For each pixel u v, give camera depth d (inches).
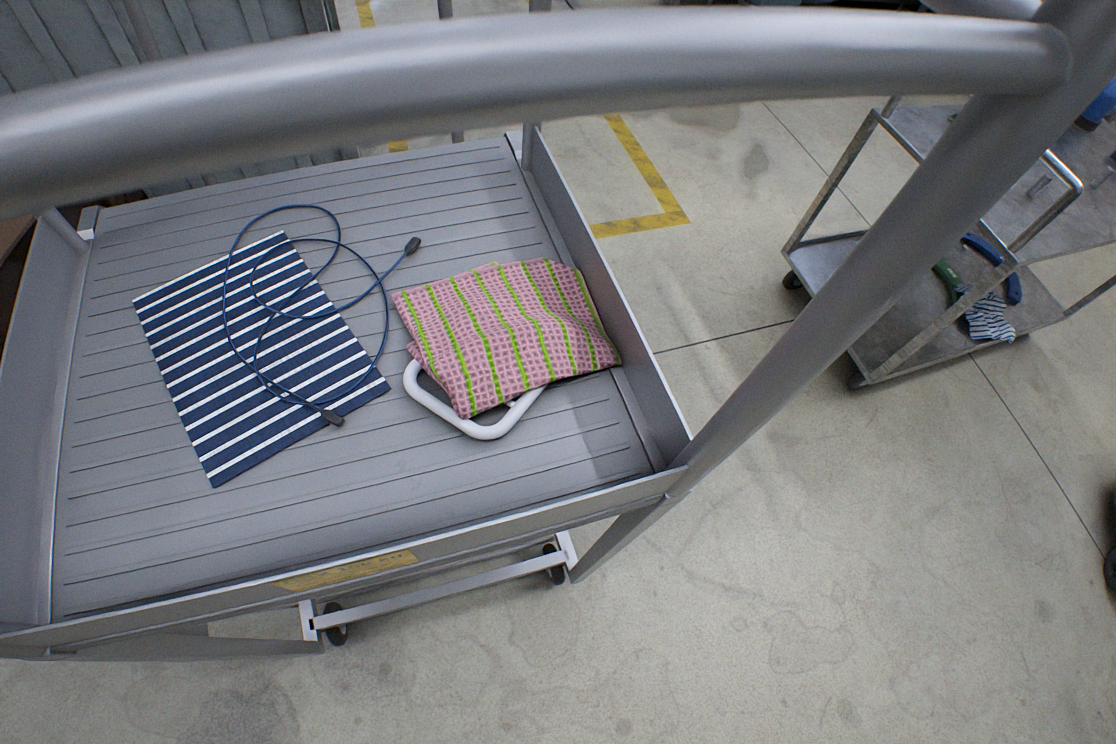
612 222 82.74
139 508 18.57
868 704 50.04
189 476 19.48
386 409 21.70
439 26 3.47
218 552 18.16
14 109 2.79
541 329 22.33
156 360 21.77
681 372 69.58
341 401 21.57
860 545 59.14
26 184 2.95
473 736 46.71
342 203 27.52
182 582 17.47
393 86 3.38
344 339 23.09
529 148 28.43
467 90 3.55
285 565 18.14
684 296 76.21
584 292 25.27
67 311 22.69
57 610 16.36
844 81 4.38
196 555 17.96
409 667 49.46
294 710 46.31
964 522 61.35
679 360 70.51
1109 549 60.31
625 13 3.78
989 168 6.40
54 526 17.92
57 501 18.35
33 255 20.79
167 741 43.36
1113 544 60.70
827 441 65.96
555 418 22.11
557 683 49.81
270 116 3.25
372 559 16.08
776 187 90.99
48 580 16.83
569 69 3.66
